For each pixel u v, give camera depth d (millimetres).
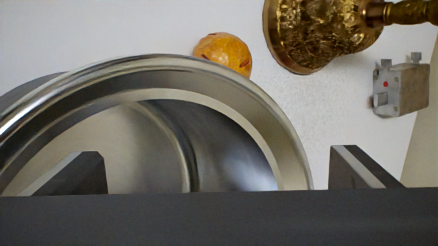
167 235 53
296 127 382
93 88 144
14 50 246
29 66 252
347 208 58
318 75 387
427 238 51
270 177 208
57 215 58
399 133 471
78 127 236
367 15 305
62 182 100
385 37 432
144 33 289
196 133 247
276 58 351
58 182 100
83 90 142
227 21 324
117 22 277
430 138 482
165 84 164
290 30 332
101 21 272
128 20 281
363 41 315
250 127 192
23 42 248
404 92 415
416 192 61
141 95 161
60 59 261
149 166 264
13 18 244
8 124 129
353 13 303
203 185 269
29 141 140
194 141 258
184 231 54
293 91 373
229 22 325
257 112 188
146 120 258
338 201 59
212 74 168
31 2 248
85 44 268
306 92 382
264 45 348
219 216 57
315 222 55
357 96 422
